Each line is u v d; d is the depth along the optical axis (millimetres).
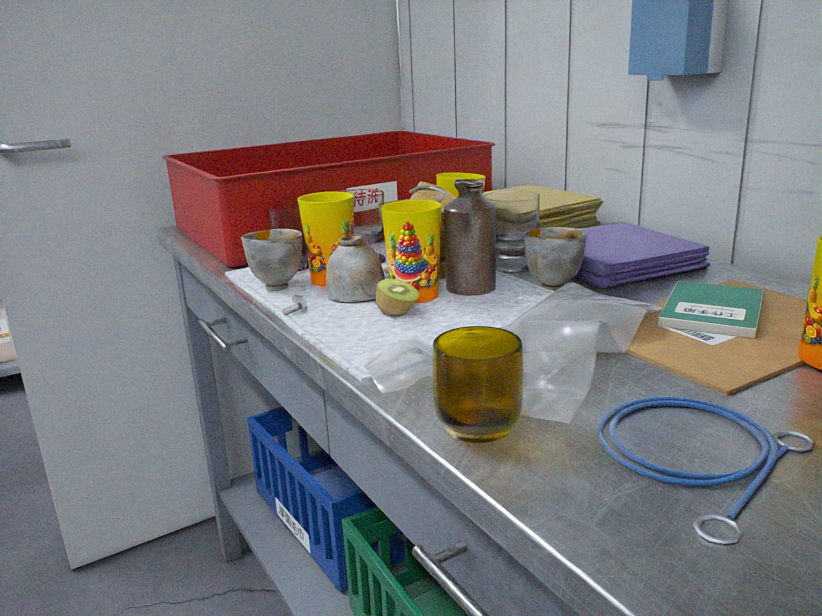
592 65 1261
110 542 1729
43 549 1781
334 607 1280
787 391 678
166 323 1662
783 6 951
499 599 602
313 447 1986
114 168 1511
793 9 940
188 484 1803
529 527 502
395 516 758
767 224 1037
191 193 1264
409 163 1271
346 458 850
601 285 978
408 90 1807
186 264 1284
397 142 1648
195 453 1791
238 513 1558
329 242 1004
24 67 1374
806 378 701
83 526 1681
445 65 1645
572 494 537
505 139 1518
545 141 1408
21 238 1449
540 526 502
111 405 1641
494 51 1484
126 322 1610
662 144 1167
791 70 959
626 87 1206
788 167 992
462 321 877
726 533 487
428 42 1685
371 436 768
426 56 1705
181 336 1690
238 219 1136
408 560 1287
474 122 1596
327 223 993
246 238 1024
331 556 1390
